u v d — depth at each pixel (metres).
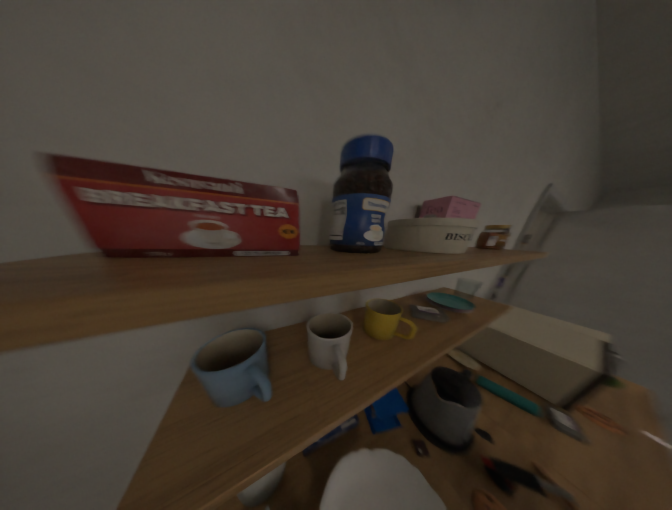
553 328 0.642
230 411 0.177
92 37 0.130
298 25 0.182
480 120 0.392
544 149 0.639
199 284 0.059
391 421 0.448
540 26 0.366
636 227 1.045
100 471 0.274
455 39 0.280
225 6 0.154
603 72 0.602
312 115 0.222
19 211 0.144
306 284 0.081
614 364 0.546
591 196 1.658
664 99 0.699
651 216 1.001
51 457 0.231
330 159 0.257
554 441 0.420
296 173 0.241
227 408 0.180
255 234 0.122
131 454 0.290
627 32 0.487
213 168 0.195
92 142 0.148
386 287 0.478
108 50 0.135
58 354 0.193
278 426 0.165
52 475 0.241
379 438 0.411
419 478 0.315
